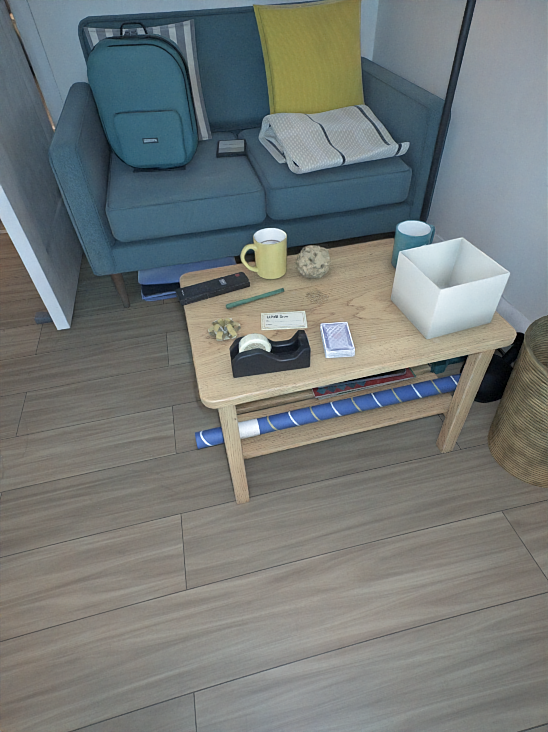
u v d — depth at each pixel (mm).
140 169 1547
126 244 1512
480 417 1274
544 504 1081
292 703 825
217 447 1231
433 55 1591
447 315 863
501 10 1263
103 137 1726
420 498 1101
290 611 931
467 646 879
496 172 1379
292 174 1492
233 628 913
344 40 1677
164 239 1529
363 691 833
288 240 1624
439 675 847
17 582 997
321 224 1610
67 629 926
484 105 1383
